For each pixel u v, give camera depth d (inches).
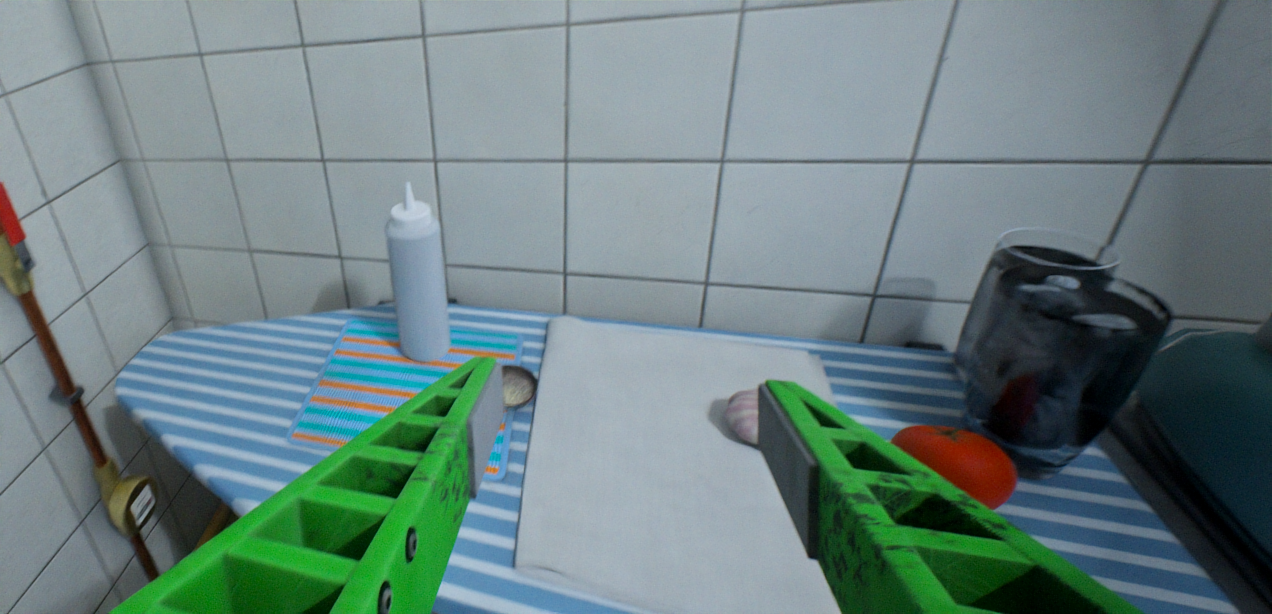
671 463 19.91
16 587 30.99
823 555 3.00
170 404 26.36
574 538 18.13
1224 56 17.93
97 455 34.11
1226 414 16.41
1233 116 18.43
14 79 29.90
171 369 28.52
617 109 24.86
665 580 16.66
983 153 21.09
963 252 22.68
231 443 23.79
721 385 22.49
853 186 23.01
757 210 24.66
